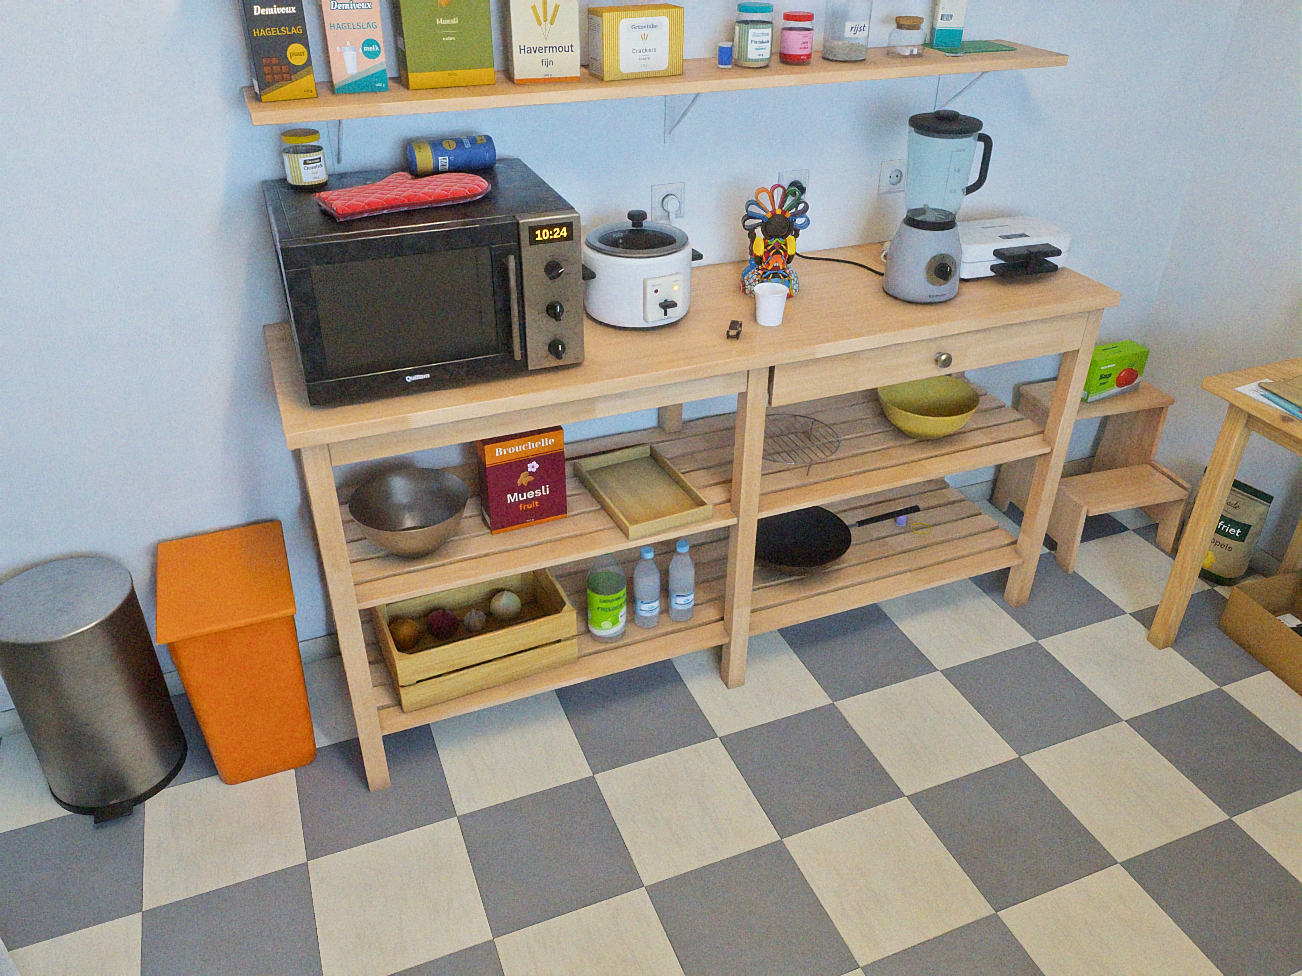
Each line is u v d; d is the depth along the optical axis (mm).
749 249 2210
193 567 2106
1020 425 2571
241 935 1895
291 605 2004
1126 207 2815
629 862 2039
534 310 1807
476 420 1835
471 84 1862
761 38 2003
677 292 2015
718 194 2320
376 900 1960
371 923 1918
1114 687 2481
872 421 2582
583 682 2479
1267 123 2607
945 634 2643
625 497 2259
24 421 1994
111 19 1723
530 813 2141
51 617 1920
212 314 2028
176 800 2161
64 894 1965
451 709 2175
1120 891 1993
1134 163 2746
